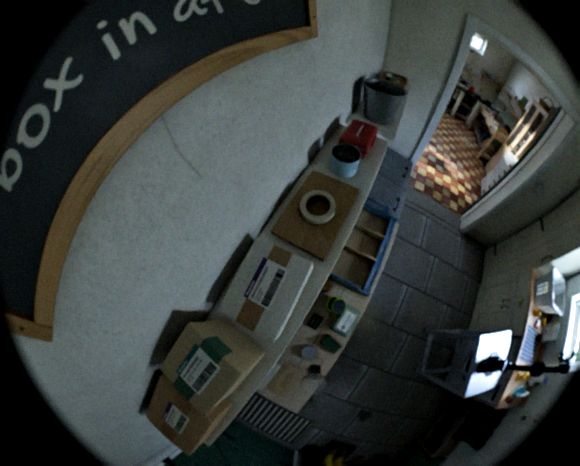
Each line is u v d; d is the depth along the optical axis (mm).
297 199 503
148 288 200
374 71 763
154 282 210
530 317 438
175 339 294
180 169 191
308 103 385
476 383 449
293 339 815
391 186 1333
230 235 365
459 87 2140
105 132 75
